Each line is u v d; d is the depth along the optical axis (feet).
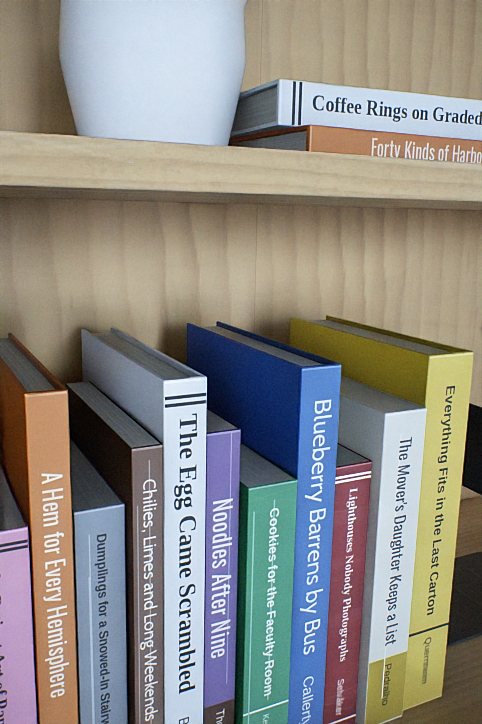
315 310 2.127
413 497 1.344
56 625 1.071
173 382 1.079
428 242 2.272
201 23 1.086
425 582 1.423
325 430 1.231
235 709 1.286
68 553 1.057
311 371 1.192
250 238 1.980
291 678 1.310
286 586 1.246
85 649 1.115
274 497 1.196
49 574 1.050
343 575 1.333
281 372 1.244
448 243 2.311
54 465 1.020
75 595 1.092
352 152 1.204
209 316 1.970
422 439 1.325
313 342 1.664
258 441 1.345
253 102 1.278
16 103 1.636
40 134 0.784
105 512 1.084
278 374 1.254
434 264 2.302
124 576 1.121
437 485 1.383
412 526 1.358
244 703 1.256
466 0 2.152
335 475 1.262
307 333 1.685
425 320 2.332
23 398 0.985
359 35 2.009
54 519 1.036
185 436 1.107
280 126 1.192
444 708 1.481
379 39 2.041
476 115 1.333
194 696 1.216
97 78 1.104
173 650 1.178
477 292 2.413
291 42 1.918
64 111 1.688
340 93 1.209
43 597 1.053
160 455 1.082
